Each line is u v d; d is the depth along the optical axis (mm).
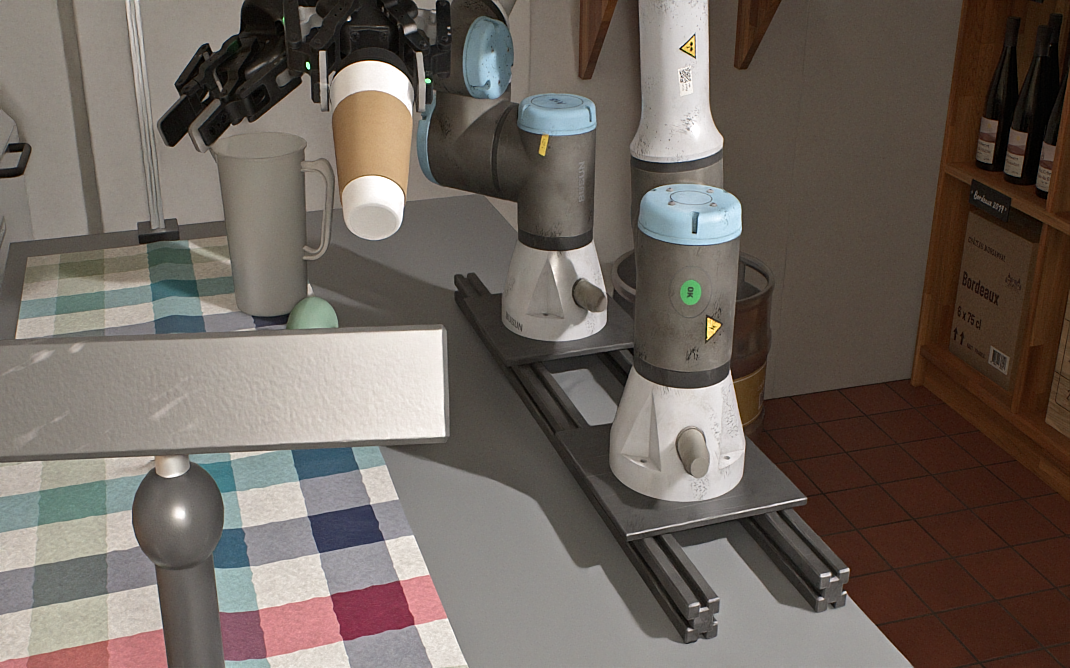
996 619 2305
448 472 1149
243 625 933
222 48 1066
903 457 2852
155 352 324
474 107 1305
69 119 2367
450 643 917
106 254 1654
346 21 907
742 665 902
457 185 1355
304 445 330
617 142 2728
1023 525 2595
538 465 1161
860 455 2859
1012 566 2460
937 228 3018
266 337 327
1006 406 2834
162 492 340
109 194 2379
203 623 359
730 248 973
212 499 347
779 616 955
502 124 1292
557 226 1285
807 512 2636
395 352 330
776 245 2951
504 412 1258
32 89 2328
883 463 2826
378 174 833
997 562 2472
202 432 326
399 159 848
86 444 324
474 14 1134
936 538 2549
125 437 324
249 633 925
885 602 2350
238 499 1096
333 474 1136
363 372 330
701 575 943
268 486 1116
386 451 1184
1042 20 2887
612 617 952
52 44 2309
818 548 977
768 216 2914
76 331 1425
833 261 3017
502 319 1360
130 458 1162
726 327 1001
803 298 3031
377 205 833
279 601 963
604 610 960
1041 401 2807
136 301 1507
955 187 2989
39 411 322
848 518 2616
